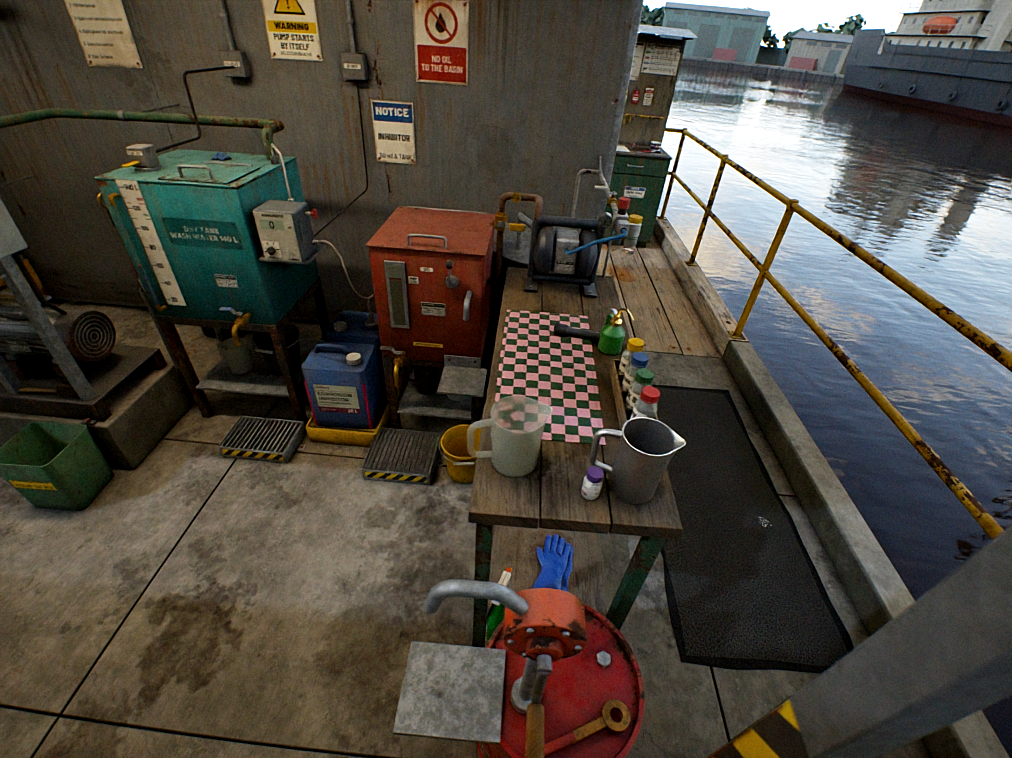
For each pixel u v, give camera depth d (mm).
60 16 2082
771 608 1740
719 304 3470
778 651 1612
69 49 2167
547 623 684
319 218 2651
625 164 4196
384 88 2222
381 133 2347
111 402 1993
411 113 2282
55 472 1710
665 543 1945
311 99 2268
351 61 2111
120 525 1823
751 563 1892
